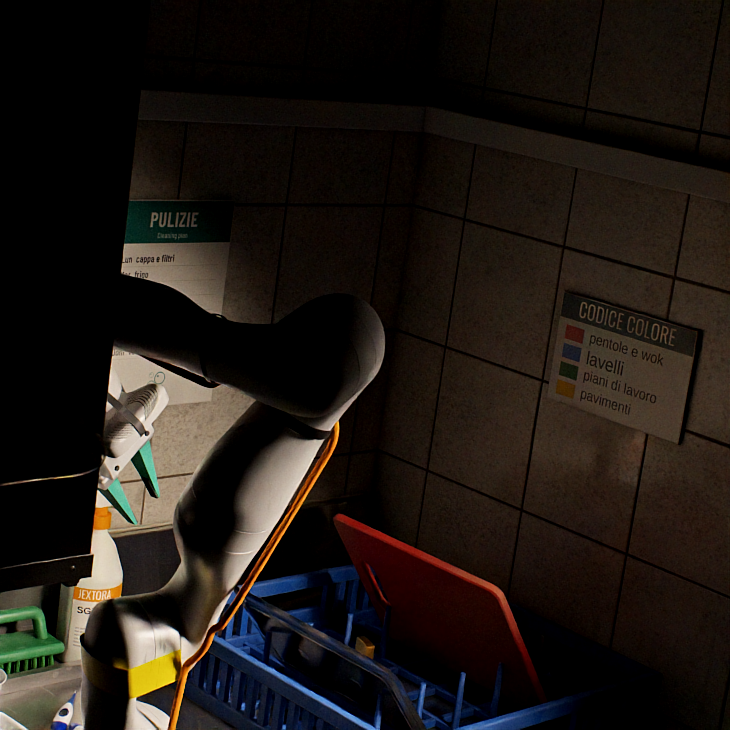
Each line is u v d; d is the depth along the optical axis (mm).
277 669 2481
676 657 2463
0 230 1405
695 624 2437
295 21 2536
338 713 2159
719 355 2388
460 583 2333
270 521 1671
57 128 1418
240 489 1644
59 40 1401
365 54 2644
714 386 2396
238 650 2301
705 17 2379
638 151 2435
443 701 2481
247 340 1549
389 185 2745
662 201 2444
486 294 2687
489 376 2690
